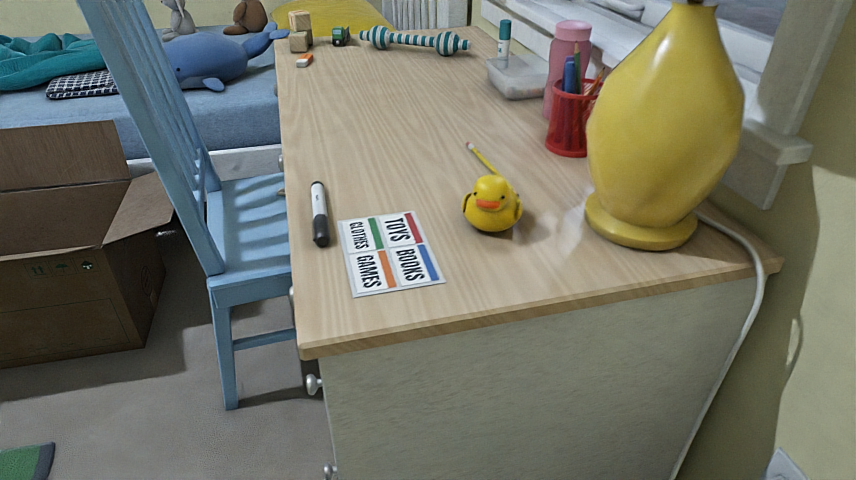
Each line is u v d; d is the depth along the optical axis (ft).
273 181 4.532
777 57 1.967
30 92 5.391
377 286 1.877
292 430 4.070
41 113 4.996
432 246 2.081
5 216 4.949
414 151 2.764
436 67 3.888
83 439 4.013
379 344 1.735
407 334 1.741
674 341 2.201
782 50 1.942
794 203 2.027
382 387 1.914
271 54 6.388
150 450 3.936
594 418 2.378
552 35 3.585
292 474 3.777
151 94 3.211
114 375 4.512
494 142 2.849
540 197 2.381
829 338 1.967
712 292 2.081
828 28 1.756
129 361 4.638
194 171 3.792
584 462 2.575
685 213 1.985
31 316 4.337
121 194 5.066
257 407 4.242
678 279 1.929
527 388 2.131
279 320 5.047
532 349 2.003
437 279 1.907
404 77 3.711
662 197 1.879
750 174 2.155
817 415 2.064
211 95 5.317
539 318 1.916
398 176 2.545
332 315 1.767
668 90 1.720
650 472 2.806
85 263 4.176
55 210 5.018
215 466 3.829
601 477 2.703
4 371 4.552
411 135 2.925
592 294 1.861
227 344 3.839
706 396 2.513
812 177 1.939
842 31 1.759
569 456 2.508
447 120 3.093
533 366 2.062
